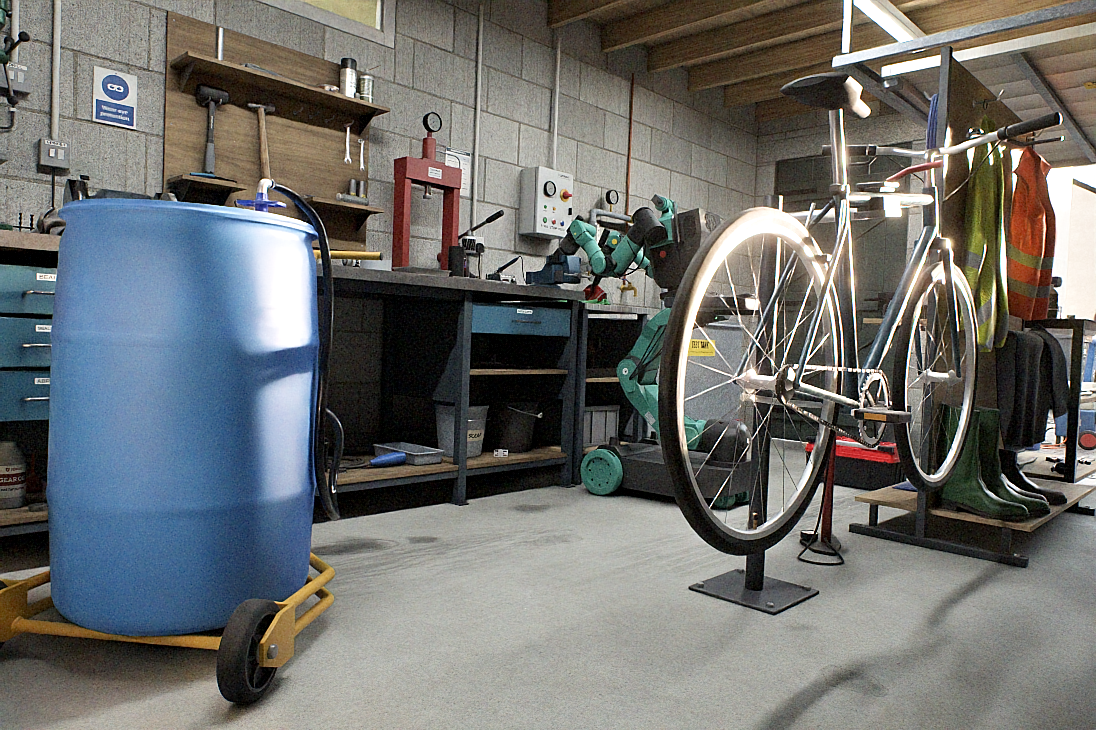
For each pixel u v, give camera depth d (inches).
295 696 55.58
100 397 55.62
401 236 128.70
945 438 106.53
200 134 111.33
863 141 203.24
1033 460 154.24
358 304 132.37
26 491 89.39
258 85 115.13
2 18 82.90
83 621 57.07
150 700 54.08
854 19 151.81
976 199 108.18
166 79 107.67
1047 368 133.90
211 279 56.93
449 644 66.05
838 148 66.51
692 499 52.55
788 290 219.45
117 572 55.99
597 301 143.82
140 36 105.60
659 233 126.60
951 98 105.33
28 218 97.41
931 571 93.72
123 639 58.80
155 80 107.33
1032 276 125.06
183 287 56.09
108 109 103.08
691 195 202.49
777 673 62.73
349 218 129.44
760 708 56.54
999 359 121.81
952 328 86.23
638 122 185.17
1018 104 148.35
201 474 56.88
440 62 142.18
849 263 68.86
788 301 218.37
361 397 133.74
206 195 112.38
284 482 61.92
